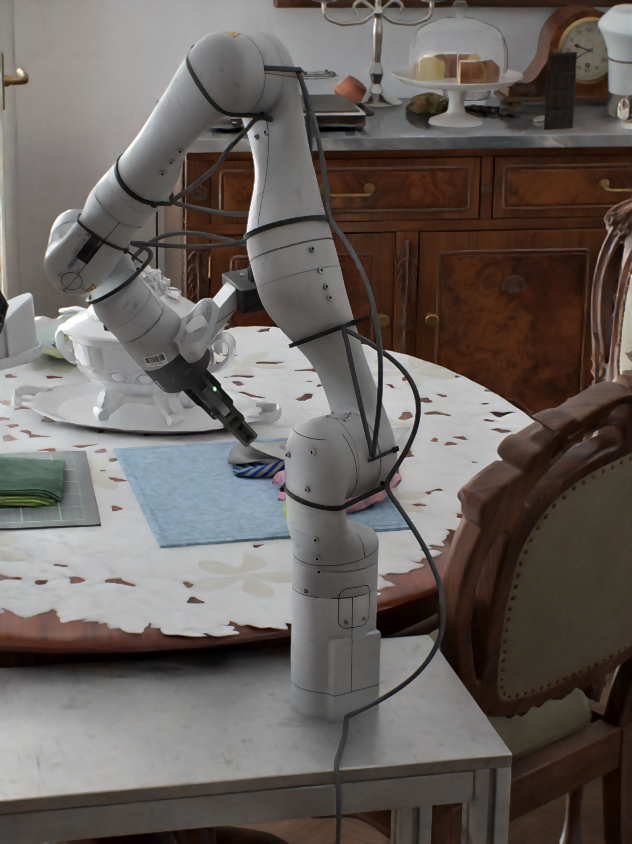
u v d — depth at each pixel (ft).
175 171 7.631
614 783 9.859
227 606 8.217
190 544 8.824
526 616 8.555
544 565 8.459
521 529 8.256
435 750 7.353
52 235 8.023
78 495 9.357
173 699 7.706
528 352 16.173
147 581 8.446
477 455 10.004
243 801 7.168
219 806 7.153
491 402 10.765
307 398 10.830
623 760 9.814
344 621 7.452
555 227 15.919
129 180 7.692
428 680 7.899
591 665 9.192
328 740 7.412
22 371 11.189
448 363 16.093
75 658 8.164
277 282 7.343
